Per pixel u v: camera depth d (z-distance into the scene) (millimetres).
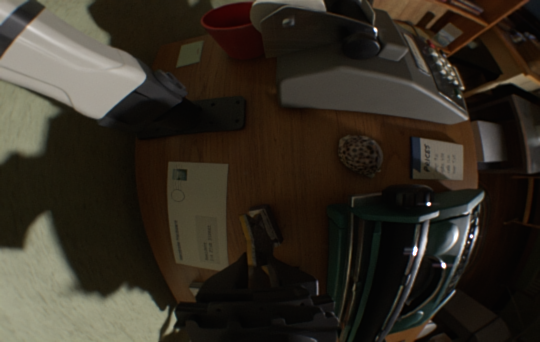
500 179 1011
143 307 174
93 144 171
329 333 51
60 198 116
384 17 100
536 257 625
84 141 155
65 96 53
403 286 98
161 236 241
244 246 242
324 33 105
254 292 69
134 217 246
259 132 241
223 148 240
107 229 180
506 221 1000
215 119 230
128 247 210
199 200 240
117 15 115
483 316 509
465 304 756
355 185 242
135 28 170
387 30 101
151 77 99
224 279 82
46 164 100
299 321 53
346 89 159
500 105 1006
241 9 158
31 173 80
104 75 62
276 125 241
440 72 155
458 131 242
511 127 1009
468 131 242
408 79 125
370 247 150
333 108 221
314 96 183
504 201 1014
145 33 201
